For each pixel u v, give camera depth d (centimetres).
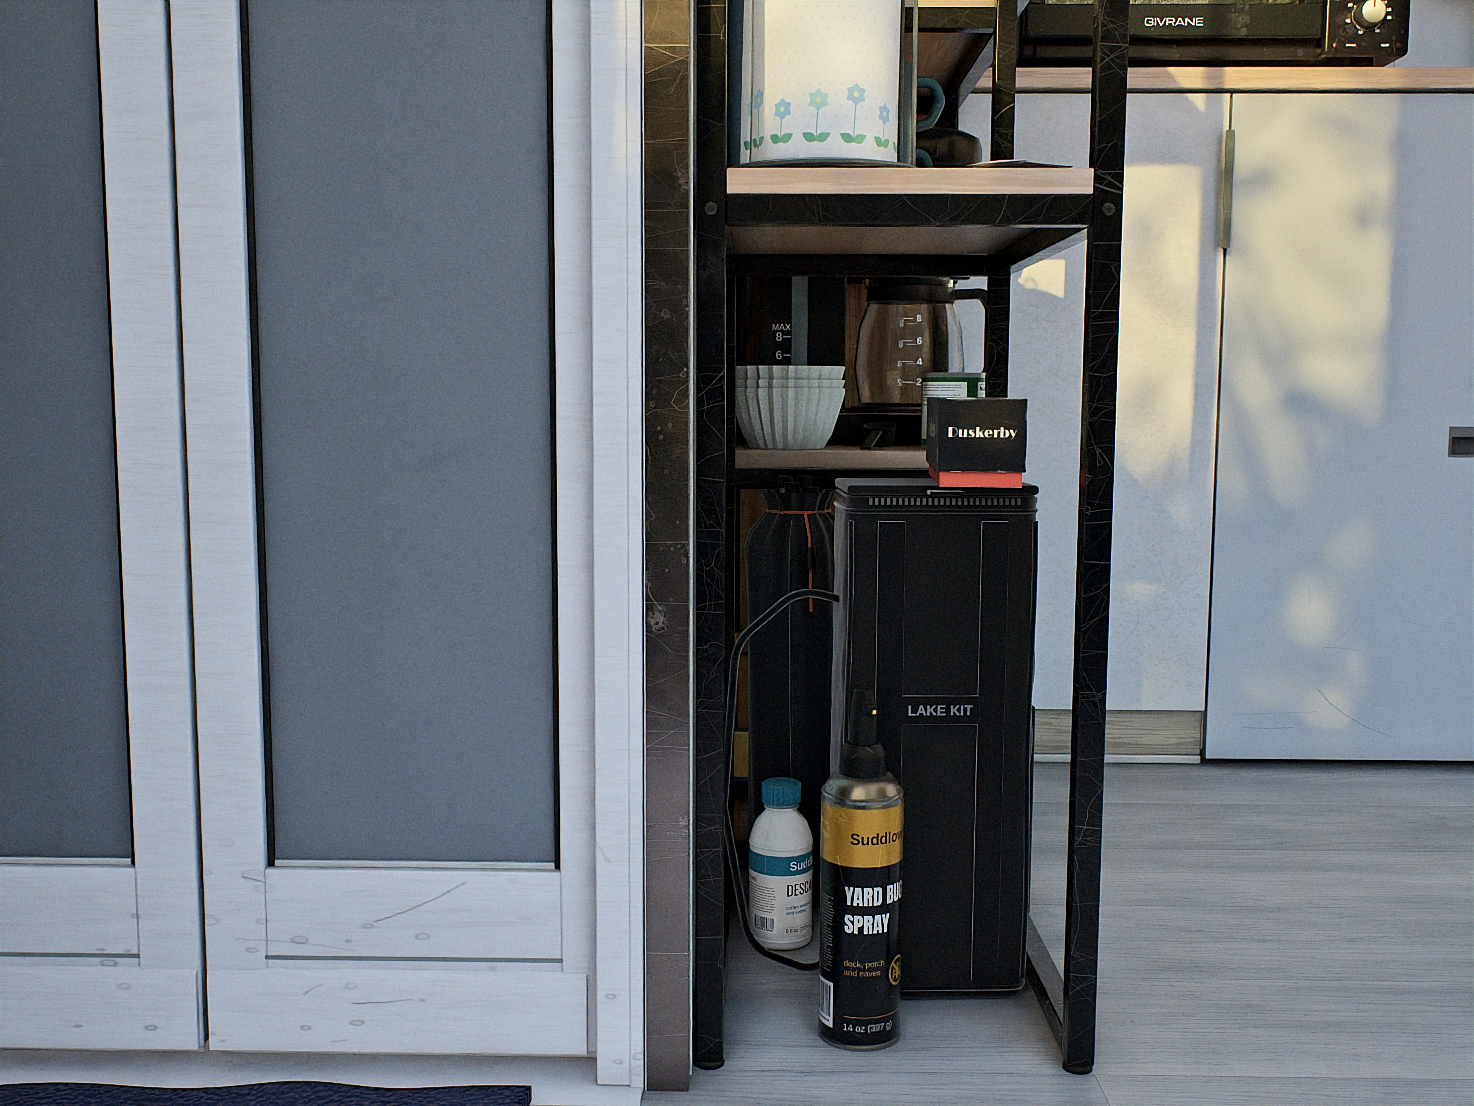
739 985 125.5
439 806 106.7
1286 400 194.1
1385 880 153.2
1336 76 188.0
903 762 119.8
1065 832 169.5
